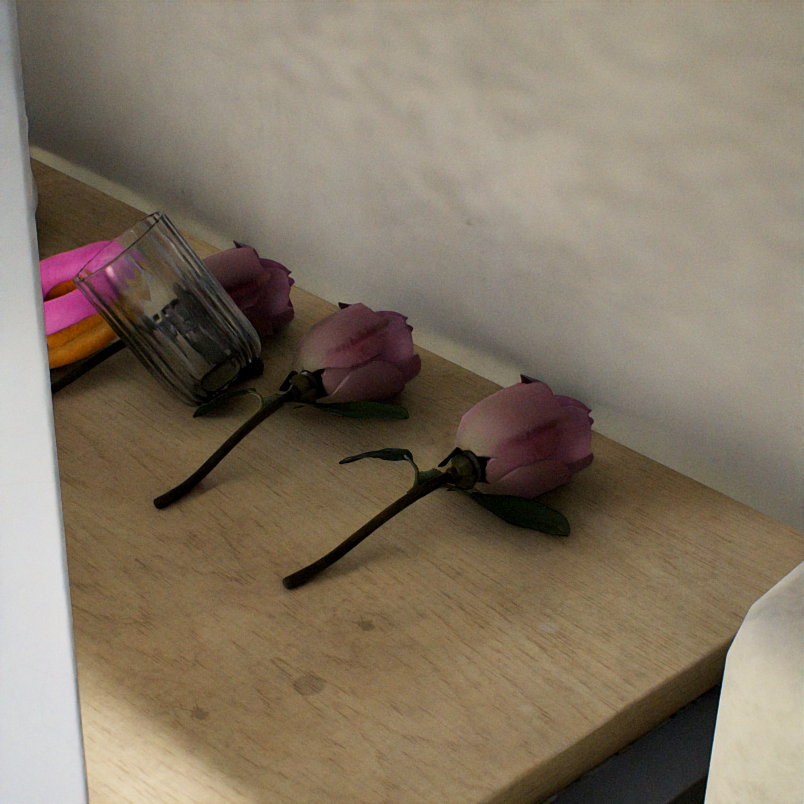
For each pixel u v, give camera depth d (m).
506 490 0.857
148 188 1.302
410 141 1.054
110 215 1.229
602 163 0.938
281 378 1.000
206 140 1.222
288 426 0.947
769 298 0.880
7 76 0.244
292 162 1.153
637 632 0.777
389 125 1.064
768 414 0.906
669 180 0.905
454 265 1.060
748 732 0.339
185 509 0.866
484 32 0.974
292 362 1.020
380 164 1.083
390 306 1.122
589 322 0.986
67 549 0.830
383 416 0.910
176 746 0.698
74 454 0.914
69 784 0.307
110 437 0.932
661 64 0.884
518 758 0.695
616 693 0.736
